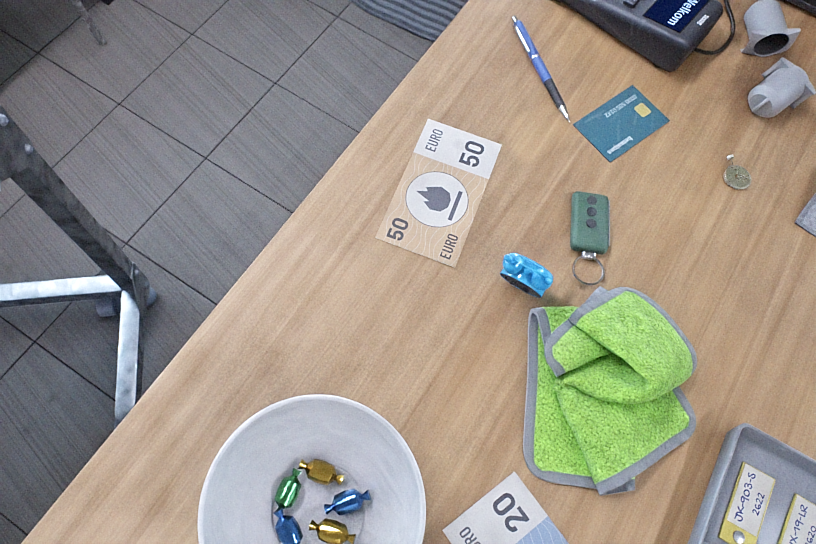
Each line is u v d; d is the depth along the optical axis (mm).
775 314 564
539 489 495
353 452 477
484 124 626
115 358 1462
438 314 546
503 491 491
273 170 1680
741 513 490
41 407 1410
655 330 509
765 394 535
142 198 1625
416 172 599
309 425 471
